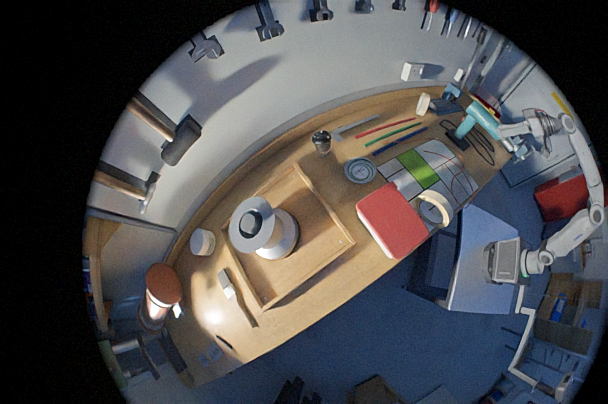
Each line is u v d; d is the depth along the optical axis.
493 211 1.359
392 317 1.294
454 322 1.285
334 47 0.159
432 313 1.294
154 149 0.103
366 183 0.440
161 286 0.269
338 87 0.315
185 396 0.329
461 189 0.437
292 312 0.417
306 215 0.428
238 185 0.442
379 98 0.432
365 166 0.434
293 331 0.413
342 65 0.232
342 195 0.437
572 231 0.119
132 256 0.188
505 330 1.169
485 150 0.456
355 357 1.270
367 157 0.446
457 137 0.431
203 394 0.469
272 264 0.419
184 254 0.427
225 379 0.744
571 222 0.120
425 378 1.245
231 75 0.115
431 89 0.443
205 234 0.382
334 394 1.238
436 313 1.293
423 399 1.205
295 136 0.433
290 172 0.434
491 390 1.189
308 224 0.426
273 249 0.373
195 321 0.410
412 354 1.268
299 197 0.431
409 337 1.281
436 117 0.464
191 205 0.352
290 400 0.739
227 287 0.406
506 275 0.460
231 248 0.416
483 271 0.600
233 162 0.368
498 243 0.542
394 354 1.270
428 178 0.438
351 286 0.422
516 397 0.697
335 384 1.248
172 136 0.114
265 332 0.412
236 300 0.406
